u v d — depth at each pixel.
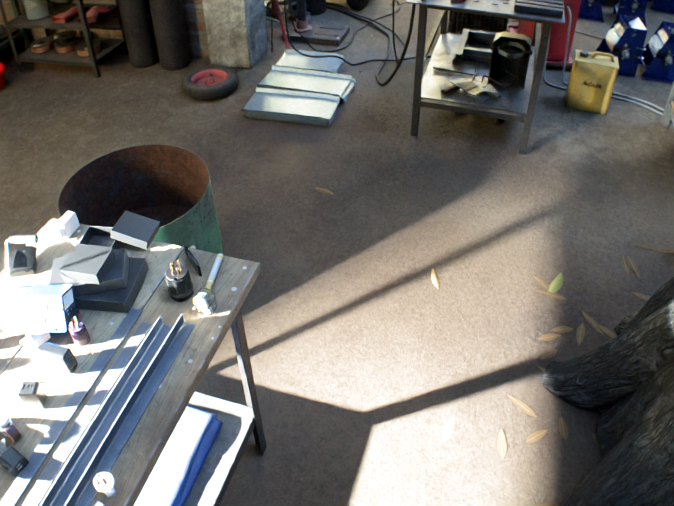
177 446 1.708
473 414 2.105
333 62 4.180
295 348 2.346
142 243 1.499
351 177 3.194
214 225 2.244
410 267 2.676
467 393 2.173
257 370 2.268
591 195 3.059
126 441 1.108
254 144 3.455
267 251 2.768
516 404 2.127
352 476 1.938
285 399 2.169
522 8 2.796
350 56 4.342
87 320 1.343
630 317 2.376
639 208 2.975
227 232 2.873
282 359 2.306
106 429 1.126
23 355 1.265
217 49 4.172
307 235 2.848
